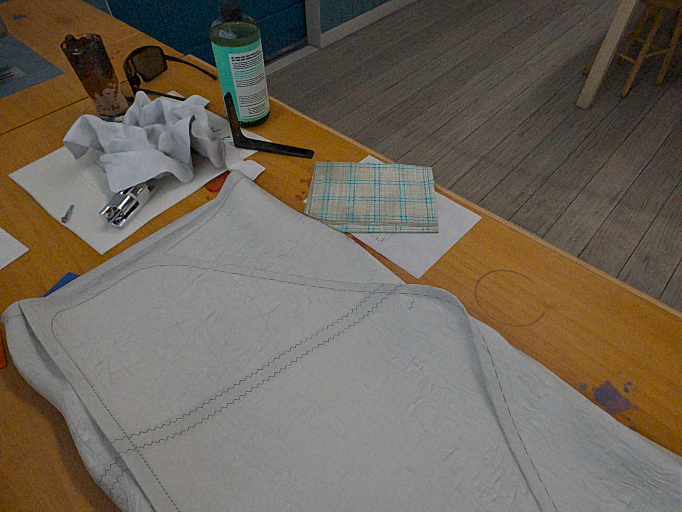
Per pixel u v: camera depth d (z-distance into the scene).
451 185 1.950
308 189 0.750
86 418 0.462
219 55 0.764
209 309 0.584
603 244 1.715
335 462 0.458
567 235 1.749
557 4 3.175
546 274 0.626
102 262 0.654
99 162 0.804
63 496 0.454
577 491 0.438
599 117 2.264
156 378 0.521
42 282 0.632
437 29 2.948
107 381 0.501
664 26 2.920
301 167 0.788
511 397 0.487
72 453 0.481
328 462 0.458
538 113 2.296
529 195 1.900
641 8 3.108
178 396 0.507
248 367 0.530
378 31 2.944
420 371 0.525
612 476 0.439
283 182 0.763
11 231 0.699
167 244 0.659
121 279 0.615
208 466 0.457
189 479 0.441
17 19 1.221
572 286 0.612
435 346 0.528
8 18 1.227
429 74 2.571
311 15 2.679
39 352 0.524
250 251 0.647
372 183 0.749
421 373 0.524
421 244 0.666
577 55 2.687
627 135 2.162
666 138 2.144
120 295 0.599
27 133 0.870
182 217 0.707
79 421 0.457
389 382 0.518
